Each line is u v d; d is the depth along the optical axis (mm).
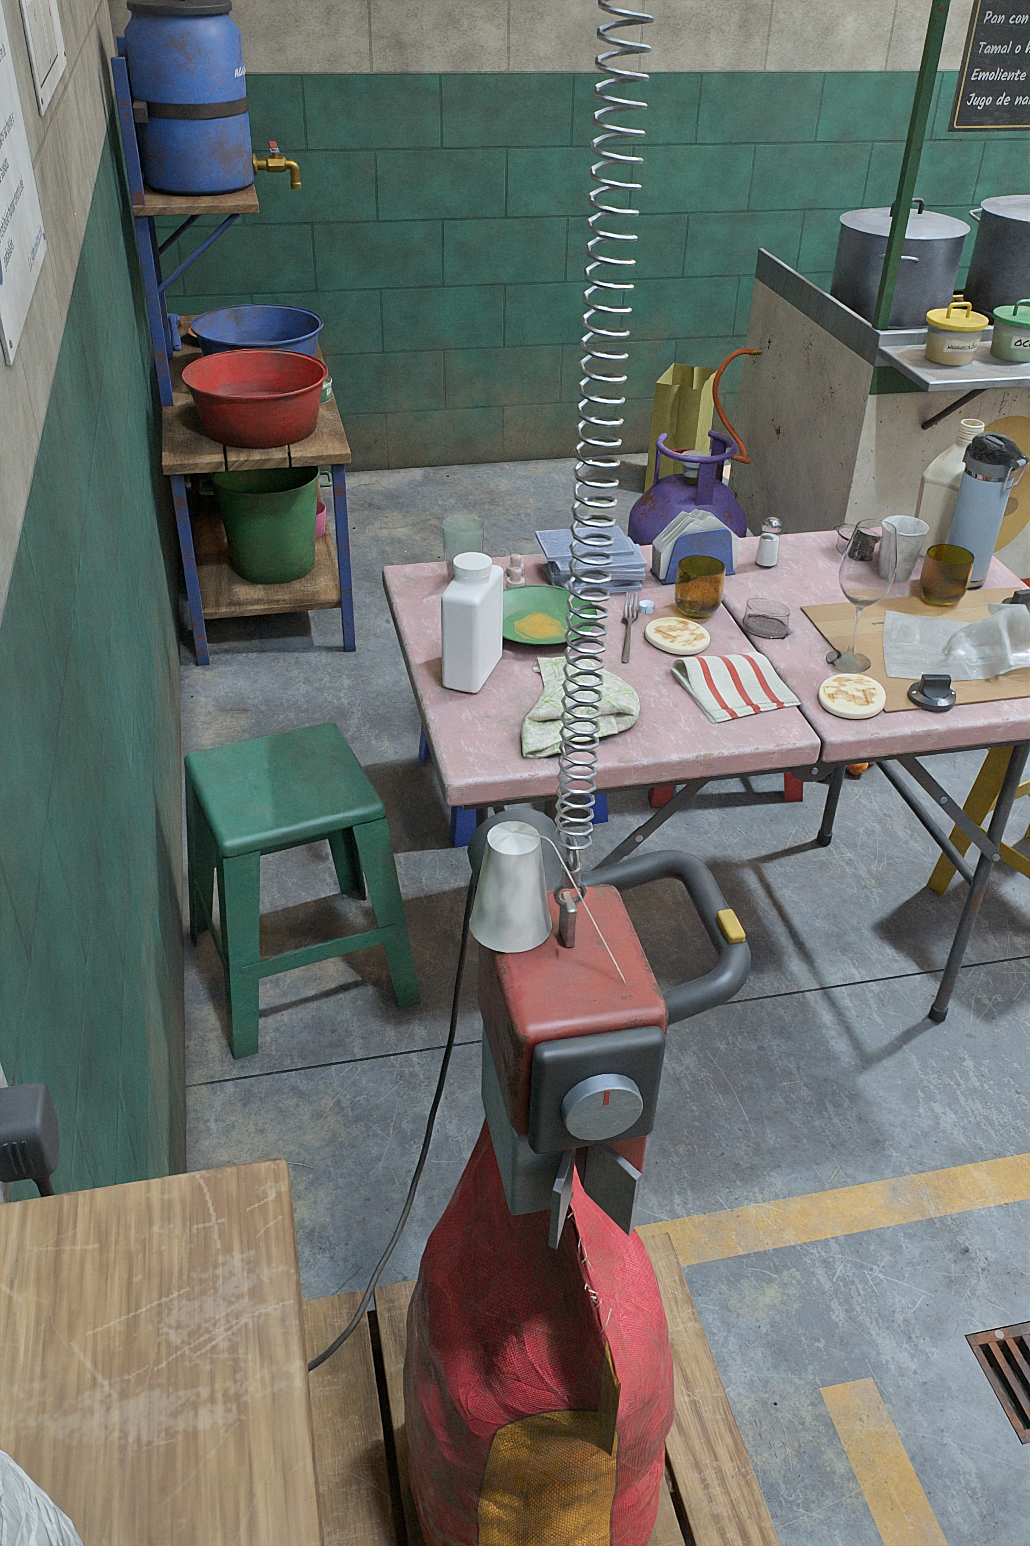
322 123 3668
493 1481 1244
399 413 4223
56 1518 297
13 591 1127
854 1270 1921
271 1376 361
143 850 1935
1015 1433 1728
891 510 2912
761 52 3817
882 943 2502
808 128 3977
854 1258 1938
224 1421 350
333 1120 2123
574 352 4233
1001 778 2421
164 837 2303
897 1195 2031
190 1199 407
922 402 2766
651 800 2834
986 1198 2031
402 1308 1747
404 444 4290
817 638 2031
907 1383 1781
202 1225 399
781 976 2421
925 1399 1763
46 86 1758
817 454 2999
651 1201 2011
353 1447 1594
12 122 1398
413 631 2017
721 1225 1979
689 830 2775
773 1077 2221
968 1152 2102
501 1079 1004
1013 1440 1721
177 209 2953
